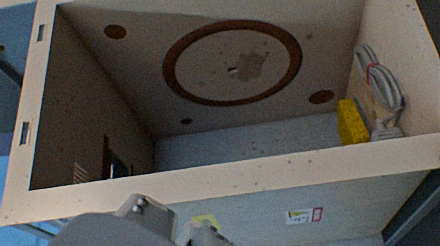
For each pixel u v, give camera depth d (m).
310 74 0.597
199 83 0.596
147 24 0.479
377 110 0.491
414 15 0.351
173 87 0.597
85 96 0.481
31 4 0.478
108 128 0.537
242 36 0.511
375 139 0.400
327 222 0.503
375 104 0.495
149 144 0.714
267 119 0.709
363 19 0.491
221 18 0.480
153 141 0.743
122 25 0.478
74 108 0.448
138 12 0.461
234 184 0.310
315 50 0.548
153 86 0.593
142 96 0.614
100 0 0.441
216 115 0.683
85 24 0.471
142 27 0.483
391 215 0.497
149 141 0.717
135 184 0.325
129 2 0.447
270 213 0.447
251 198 0.395
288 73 0.589
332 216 0.479
